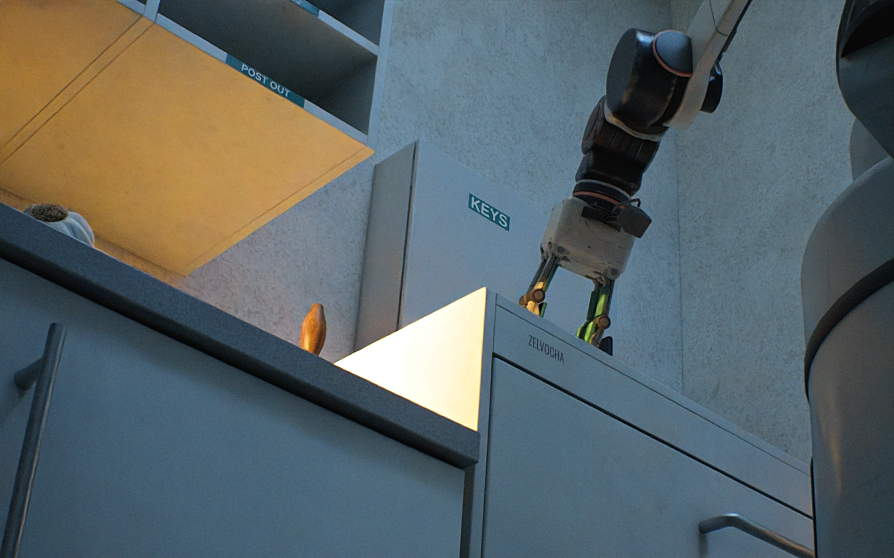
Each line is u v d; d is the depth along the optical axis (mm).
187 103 1233
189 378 873
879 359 659
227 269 1538
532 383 1115
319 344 1442
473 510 1019
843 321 698
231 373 898
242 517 863
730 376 1994
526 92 2052
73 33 1159
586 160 1492
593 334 1454
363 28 1375
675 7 2445
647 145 1488
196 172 1321
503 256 1737
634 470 1166
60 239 828
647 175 2199
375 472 954
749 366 1974
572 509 1094
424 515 971
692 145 2262
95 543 784
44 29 1156
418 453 988
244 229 1398
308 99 1389
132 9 1131
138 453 827
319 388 931
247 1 1273
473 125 1935
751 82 2213
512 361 1108
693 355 2068
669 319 2098
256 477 882
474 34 2015
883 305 668
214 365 891
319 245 1649
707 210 2173
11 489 758
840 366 692
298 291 1600
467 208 1722
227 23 1300
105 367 832
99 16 1140
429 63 1917
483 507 1031
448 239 1677
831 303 716
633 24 2342
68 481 786
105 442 813
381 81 1318
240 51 1333
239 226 1394
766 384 1936
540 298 1443
